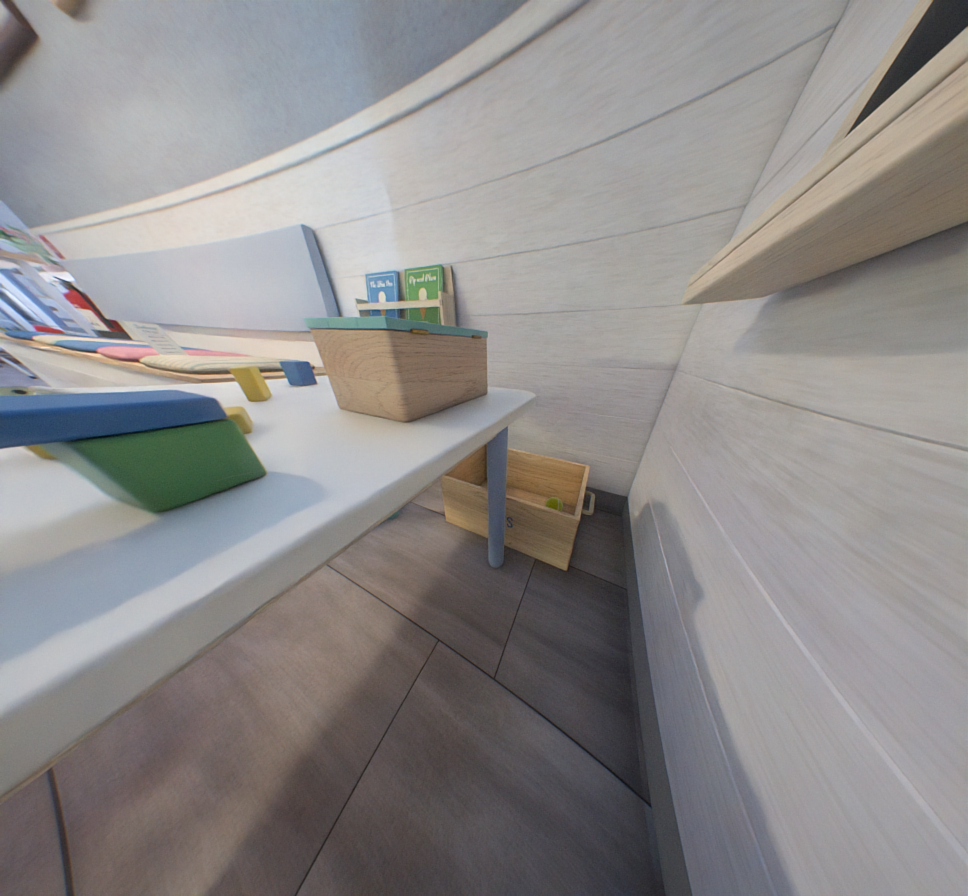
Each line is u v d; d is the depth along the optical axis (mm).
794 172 341
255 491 131
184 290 1418
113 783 358
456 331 288
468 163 609
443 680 415
